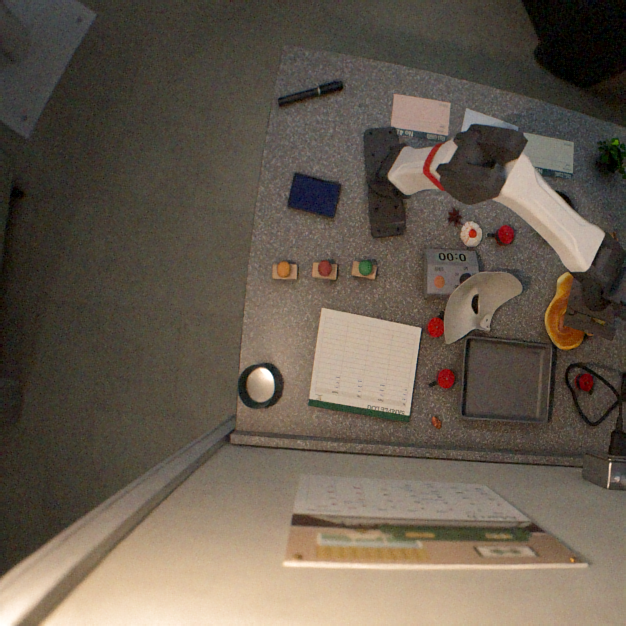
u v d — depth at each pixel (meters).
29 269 1.397
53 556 0.336
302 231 1.060
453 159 0.813
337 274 1.098
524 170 0.795
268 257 1.036
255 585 0.412
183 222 1.630
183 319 1.661
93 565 0.362
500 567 0.552
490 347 1.243
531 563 0.571
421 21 1.900
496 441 1.270
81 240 1.475
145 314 1.602
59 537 0.365
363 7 1.805
